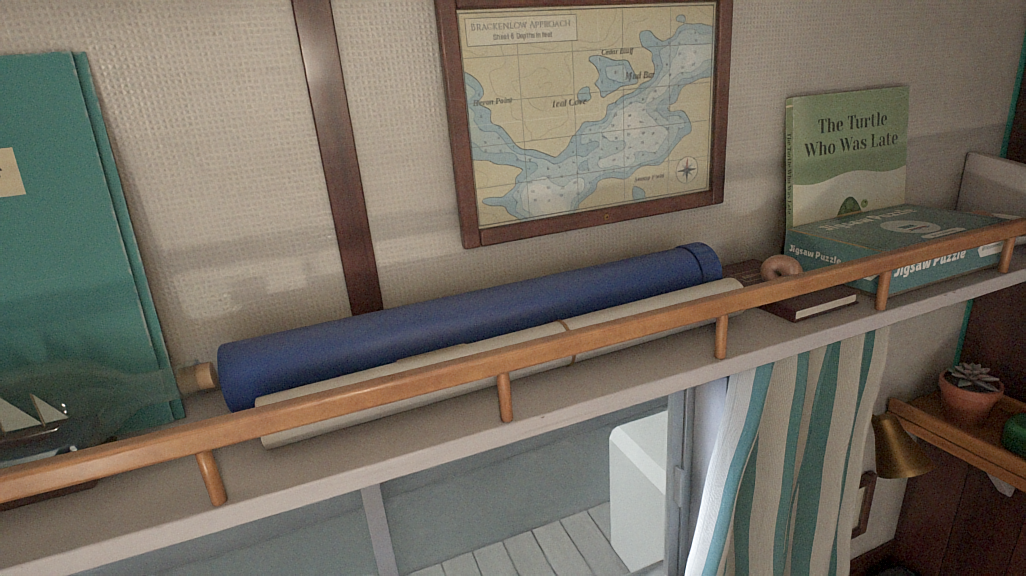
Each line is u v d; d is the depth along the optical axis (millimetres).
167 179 436
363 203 494
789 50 618
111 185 411
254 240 474
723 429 643
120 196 414
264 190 465
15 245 392
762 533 695
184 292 466
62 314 409
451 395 435
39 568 313
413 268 534
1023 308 838
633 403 444
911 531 1019
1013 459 733
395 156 496
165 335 470
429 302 496
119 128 414
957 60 723
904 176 718
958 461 911
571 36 516
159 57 410
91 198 404
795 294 477
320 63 448
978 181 777
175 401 450
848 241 580
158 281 456
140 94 413
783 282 469
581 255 599
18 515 351
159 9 401
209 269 468
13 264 394
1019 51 765
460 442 394
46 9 377
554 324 473
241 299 485
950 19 696
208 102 430
